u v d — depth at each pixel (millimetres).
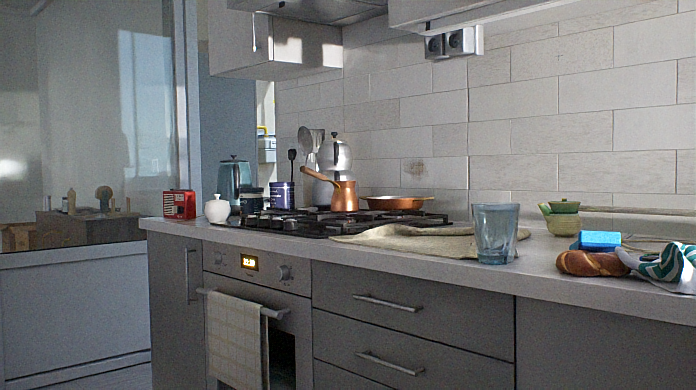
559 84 1643
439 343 1214
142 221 2312
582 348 974
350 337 1428
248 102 4079
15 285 3048
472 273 1101
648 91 1463
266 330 1646
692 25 1382
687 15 1389
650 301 858
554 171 1666
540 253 1243
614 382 935
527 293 1014
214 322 1825
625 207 1472
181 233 2048
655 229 1466
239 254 1814
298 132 2359
